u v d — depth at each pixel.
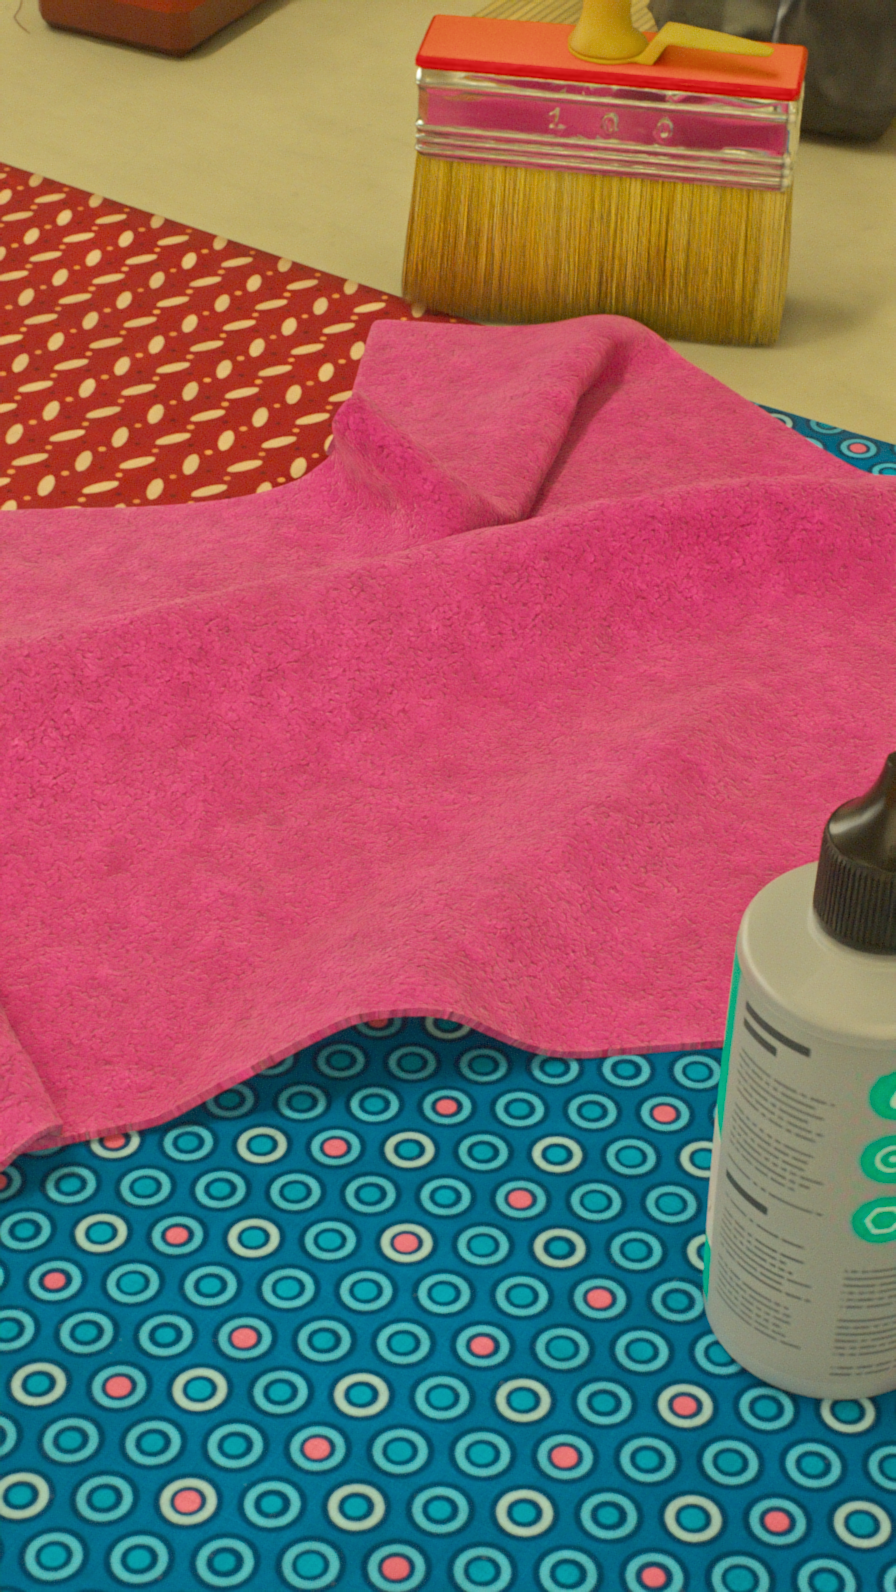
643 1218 0.516
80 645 0.618
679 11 0.911
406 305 0.789
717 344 0.776
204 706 0.618
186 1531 0.460
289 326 0.778
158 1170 0.524
